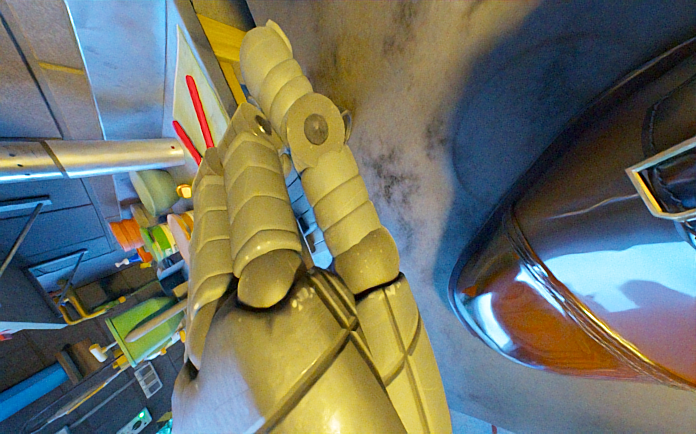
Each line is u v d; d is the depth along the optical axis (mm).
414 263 211
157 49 443
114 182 731
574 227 100
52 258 1061
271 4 220
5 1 361
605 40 112
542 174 123
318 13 192
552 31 118
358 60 182
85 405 1556
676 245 79
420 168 177
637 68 108
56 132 538
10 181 429
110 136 568
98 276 1591
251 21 514
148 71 471
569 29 116
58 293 1386
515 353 147
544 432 188
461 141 154
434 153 167
